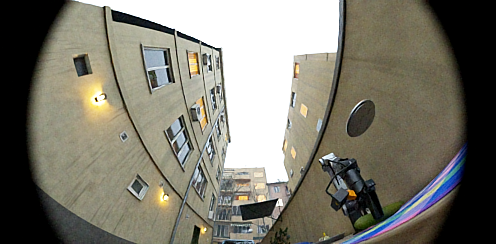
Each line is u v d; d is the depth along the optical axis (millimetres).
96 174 1060
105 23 873
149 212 2168
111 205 1190
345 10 440
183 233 3416
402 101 269
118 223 1184
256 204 2524
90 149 1018
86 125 964
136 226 1593
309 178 1234
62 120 542
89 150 996
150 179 2542
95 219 763
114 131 1586
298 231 1282
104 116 1341
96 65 1006
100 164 1183
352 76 581
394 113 319
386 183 333
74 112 736
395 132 316
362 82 506
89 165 955
